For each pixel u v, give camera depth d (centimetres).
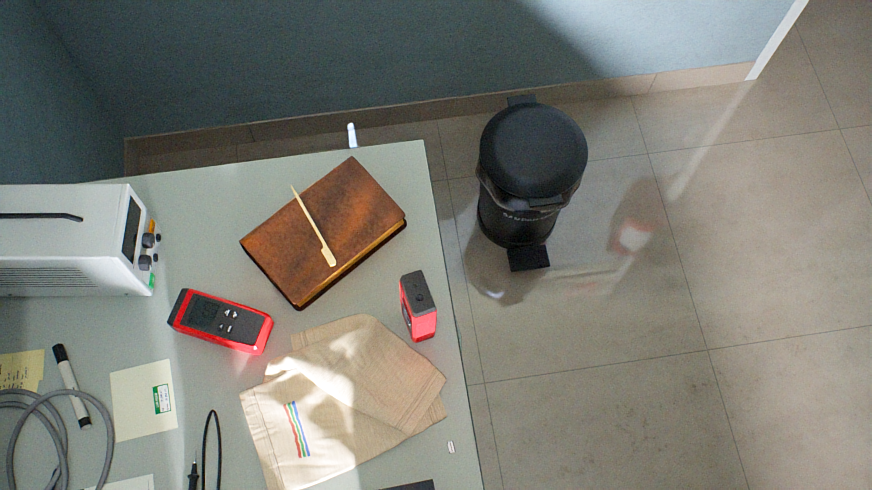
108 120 205.4
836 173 224.5
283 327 111.9
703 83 234.8
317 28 187.1
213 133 220.7
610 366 201.3
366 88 212.8
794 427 195.0
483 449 192.7
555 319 206.4
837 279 211.2
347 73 205.3
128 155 216.8
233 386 108.5
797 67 239.6
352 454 103.8
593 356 202.4
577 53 212.3
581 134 186.0
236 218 118.9
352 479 103.4
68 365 108.5
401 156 123.4
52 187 103.6
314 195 116.3
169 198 120.3
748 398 197.9
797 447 193.0
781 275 211.6
